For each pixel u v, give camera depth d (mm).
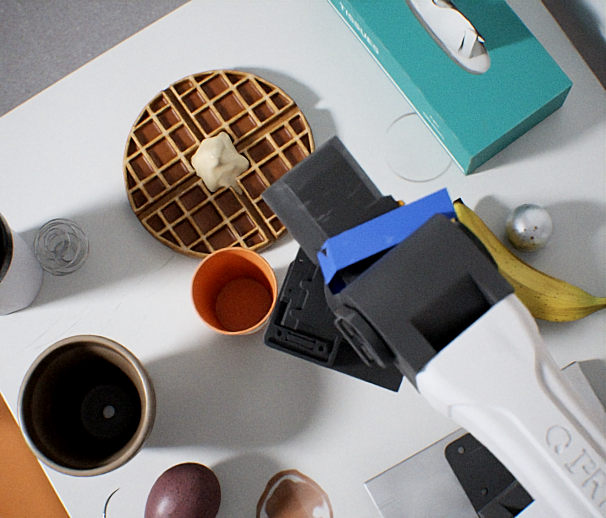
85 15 1893
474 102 997
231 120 1049
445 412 604
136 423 1003
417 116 1059
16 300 1001
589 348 1010
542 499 569
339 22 1081
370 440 1003
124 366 957
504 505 840
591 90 1057
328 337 785
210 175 1028
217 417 1013
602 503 546
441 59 1006
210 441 1009
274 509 994
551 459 555
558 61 1064
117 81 1080
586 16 1053
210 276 986
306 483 998
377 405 1009
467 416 574
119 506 1002
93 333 1033
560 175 1042
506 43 1006
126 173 1044
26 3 1903
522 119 992
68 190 1061
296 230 671
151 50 1085
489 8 1014
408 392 1010
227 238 1033
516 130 1010
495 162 1047
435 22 1003
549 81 998
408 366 584
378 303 590
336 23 1081
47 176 1065
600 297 992
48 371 950
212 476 964
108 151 1067
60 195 1061
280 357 1021
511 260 998
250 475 1002
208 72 1059
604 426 561
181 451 1009
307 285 764
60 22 1893
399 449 1000
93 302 1039
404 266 596
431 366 577
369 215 645
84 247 1050
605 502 546
